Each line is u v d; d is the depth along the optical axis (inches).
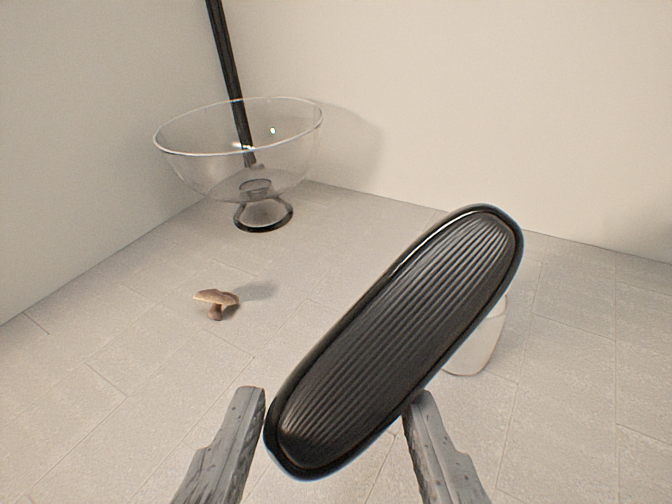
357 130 22.81
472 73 17.35
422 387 4.74
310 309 17.07
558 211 19.15
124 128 20.17
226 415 4.79
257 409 5.05
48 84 16.44
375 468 11.38
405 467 11.34
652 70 13.79
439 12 16.52
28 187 16.98
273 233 22.38
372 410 4.56
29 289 18.32
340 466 4.57
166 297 18.44
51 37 15.98
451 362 13.13
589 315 15.56
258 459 11.85
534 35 15.16
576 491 10.43
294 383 4.80
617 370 13.39
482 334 11.68
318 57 21.16
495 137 18.60
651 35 13.21
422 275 4.90
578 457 11.15
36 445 12.67
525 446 11.55
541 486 10.61
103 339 16.47
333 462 4.58
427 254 5.01
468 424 12.26
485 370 13.85
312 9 19.58
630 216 17.39
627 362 13.62
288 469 4.57
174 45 21.23
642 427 11.69
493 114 17.97
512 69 16.36
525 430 11.95
